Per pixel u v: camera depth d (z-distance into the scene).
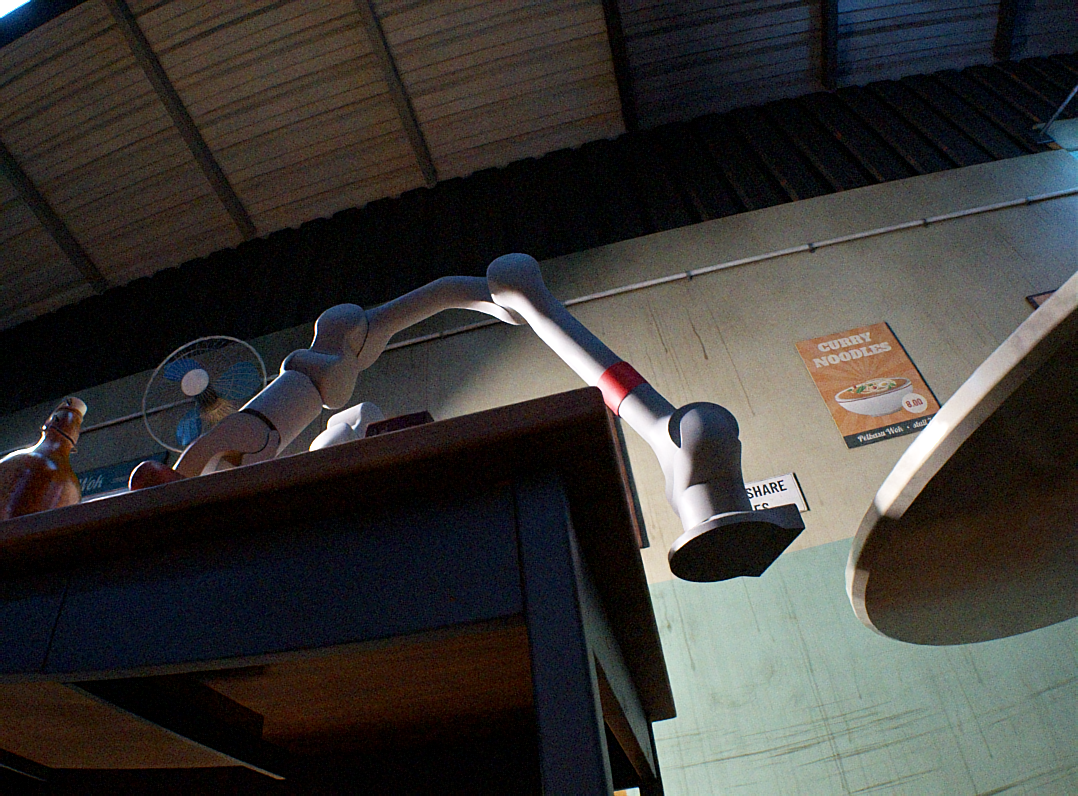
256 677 0.625
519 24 2.749
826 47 2.833
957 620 0.710
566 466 0.401
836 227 2.286
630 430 1.913
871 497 1.578
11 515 0.489
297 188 3.233
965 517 0.510
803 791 1.186
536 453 0.389
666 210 2.659
